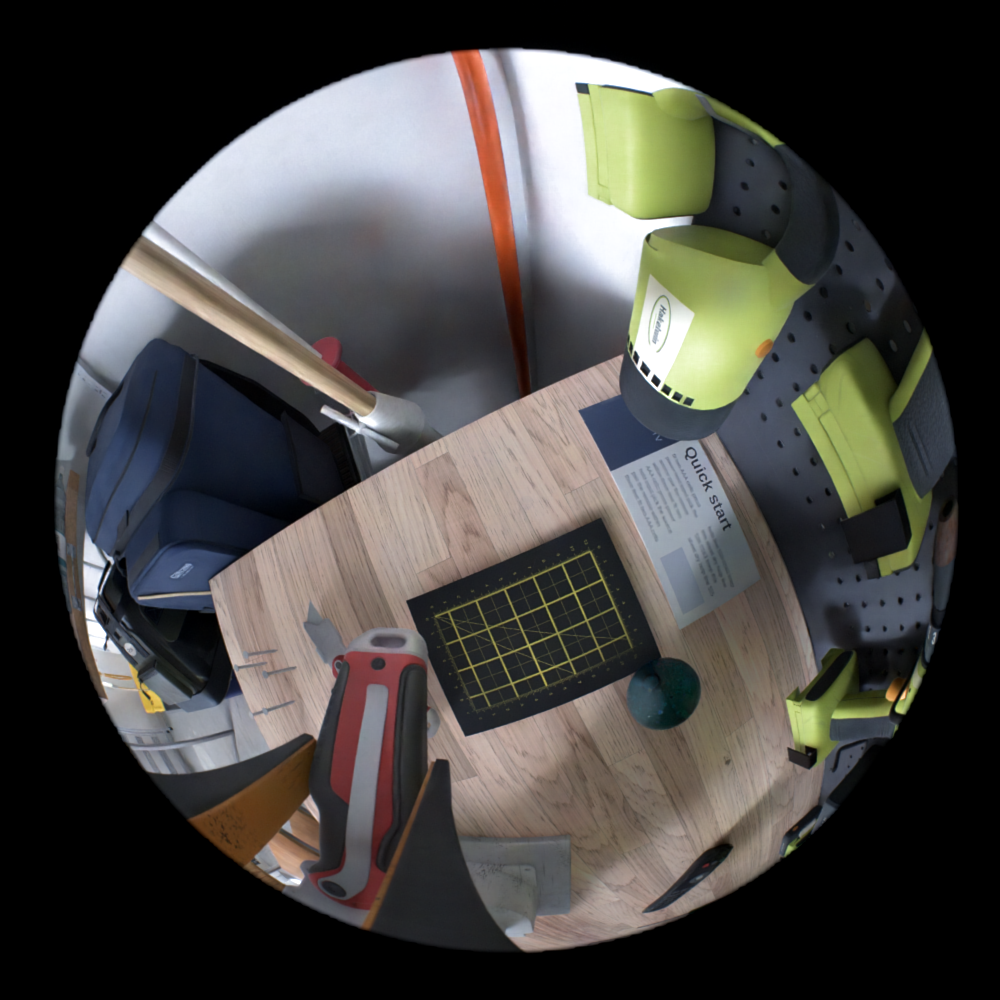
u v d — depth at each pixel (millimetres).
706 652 255
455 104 210
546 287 588
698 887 145
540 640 272
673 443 300
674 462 296
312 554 313
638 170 103
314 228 328
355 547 310
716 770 221
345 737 75
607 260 366
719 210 139
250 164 148
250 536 357
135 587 233
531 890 178
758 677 240
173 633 388
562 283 520
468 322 678
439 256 490
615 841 212
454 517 306
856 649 162
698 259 116
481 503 307
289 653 292
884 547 73
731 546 272
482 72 119
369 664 99
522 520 300
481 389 937
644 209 128
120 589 285
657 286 151
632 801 225
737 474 287
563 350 697
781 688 232
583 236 374
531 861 204
